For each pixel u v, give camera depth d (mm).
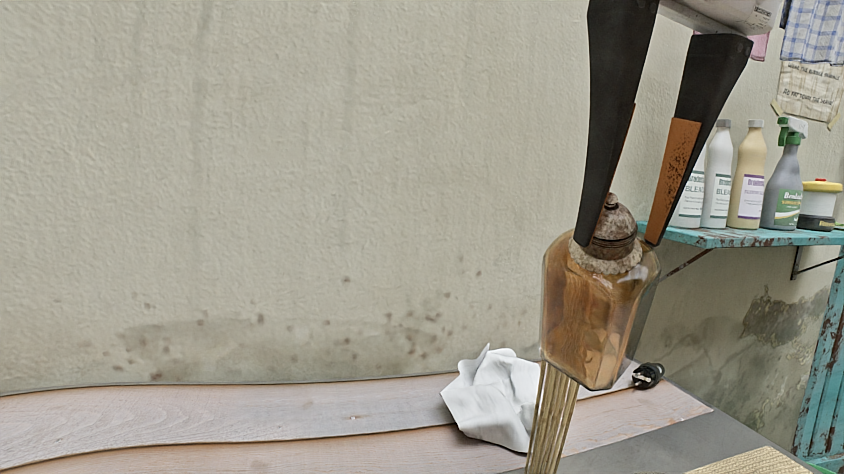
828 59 692
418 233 662
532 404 498
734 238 627
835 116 983
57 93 471
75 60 471
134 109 505
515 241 718
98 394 495
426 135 640
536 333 765
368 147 617
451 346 713
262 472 403
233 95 545
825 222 827
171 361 572
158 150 524
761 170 753
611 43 162
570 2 679
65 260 504
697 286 901
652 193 803
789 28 659
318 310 632
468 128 659
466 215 682
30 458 387
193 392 536
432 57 623
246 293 594
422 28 610
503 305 732
